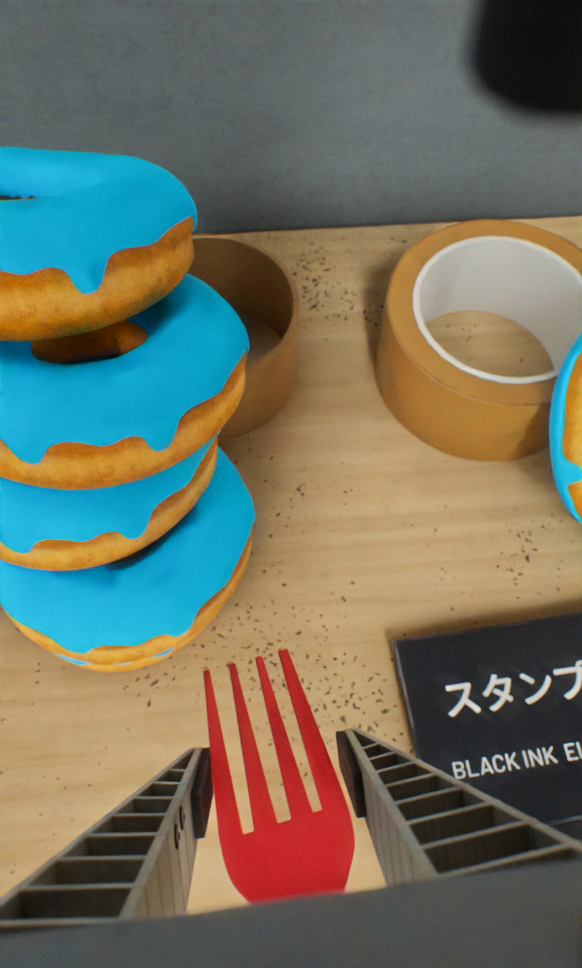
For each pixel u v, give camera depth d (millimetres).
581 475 302
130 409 204
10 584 255
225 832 161
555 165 404
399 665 307
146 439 208
